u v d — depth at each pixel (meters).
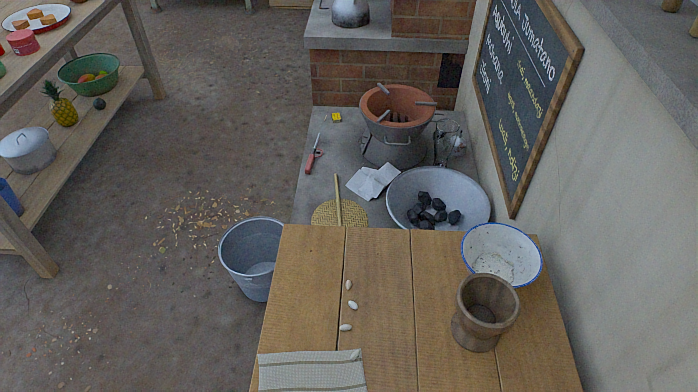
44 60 1.741
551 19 1.032
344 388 0.785
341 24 2.064
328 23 2.107
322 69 2.150
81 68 2.646
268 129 2.684
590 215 0.853
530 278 0.888
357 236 1.034
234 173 2.405
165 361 1.662
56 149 2.211
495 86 1.512
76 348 1.692
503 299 0.818
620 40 0.732
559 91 0.977
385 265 0.976
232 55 3.333
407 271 0.965
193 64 3.238
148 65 2.729
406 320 0.882
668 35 0.701
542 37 1.105
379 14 2.183
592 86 0.862
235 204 2.243
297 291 0.929
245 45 3.447
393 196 1.535
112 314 1.799
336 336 0.859
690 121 0.561
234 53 3.355
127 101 2.897
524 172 1.181
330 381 0.794
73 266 1.965
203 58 3.301
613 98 0.784
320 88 2.229
